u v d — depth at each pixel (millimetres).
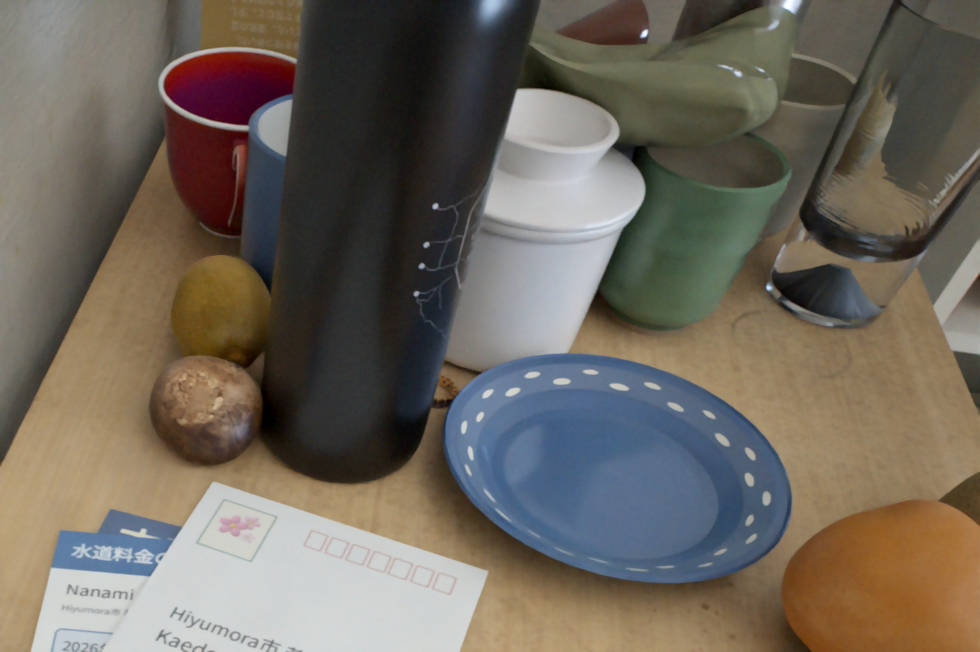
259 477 446
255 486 442
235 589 401
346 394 405
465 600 403
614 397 473
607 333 525
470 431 448
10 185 462
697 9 596
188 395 431
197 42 799
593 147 425
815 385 505
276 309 405
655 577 391
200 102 557
